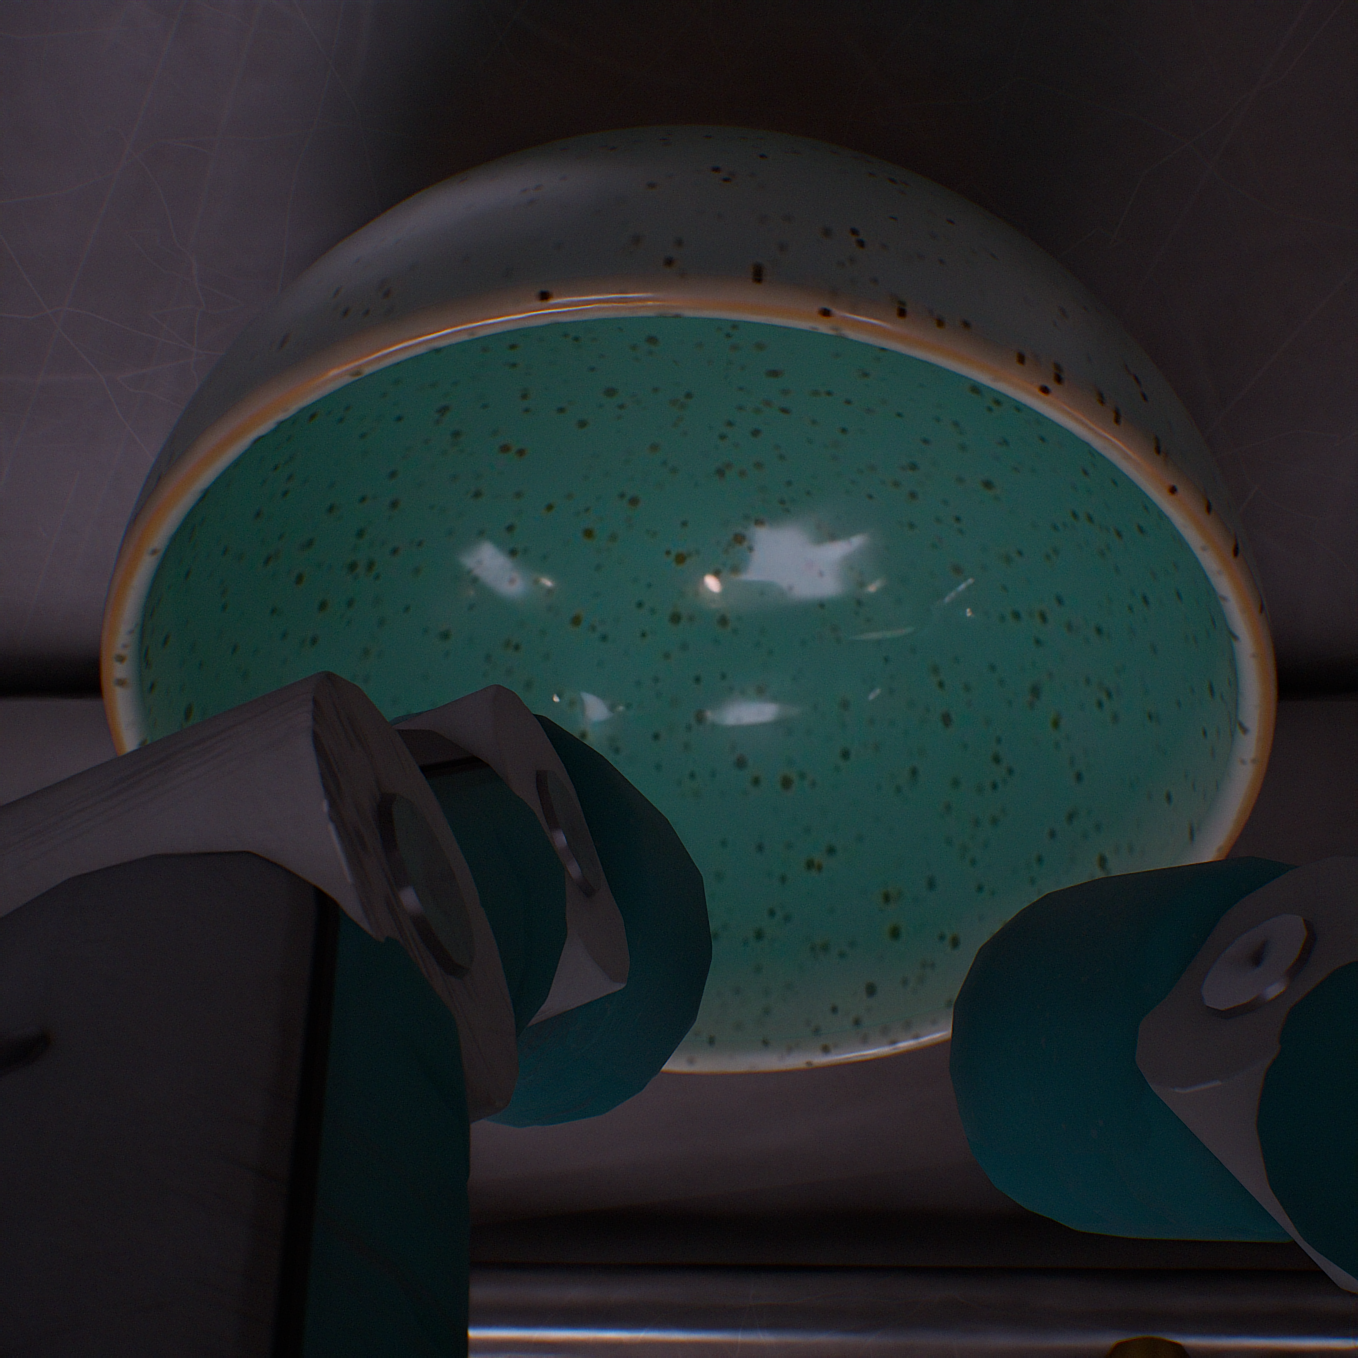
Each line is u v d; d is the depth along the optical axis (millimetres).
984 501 357
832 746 375
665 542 372
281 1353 74
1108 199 351
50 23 337
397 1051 91
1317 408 375
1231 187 349
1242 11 330
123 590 300
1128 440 280
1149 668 340
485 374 350
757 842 375
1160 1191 148
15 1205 79
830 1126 492
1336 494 386
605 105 343
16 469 391
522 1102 151
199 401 294
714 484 366
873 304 270
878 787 372
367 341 275
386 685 363
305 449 339
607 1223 518
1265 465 383
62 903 94
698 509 369
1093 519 343
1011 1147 156
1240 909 148
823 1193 508
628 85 341
